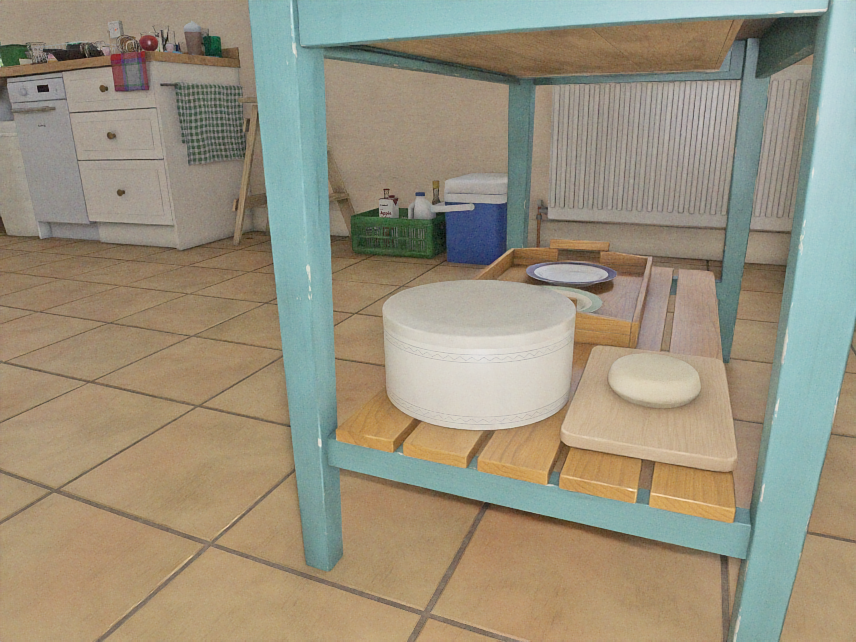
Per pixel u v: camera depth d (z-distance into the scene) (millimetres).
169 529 906
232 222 3213
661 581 779
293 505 956
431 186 2894
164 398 1344
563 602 751
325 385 737
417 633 713
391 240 2650
